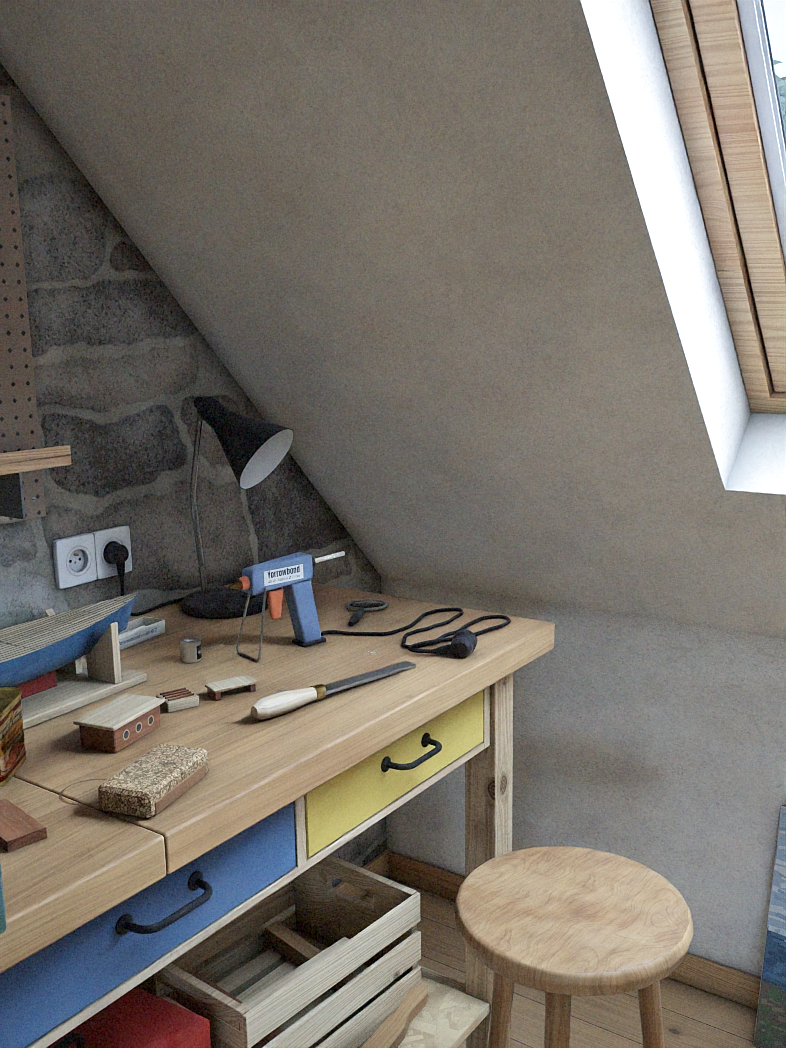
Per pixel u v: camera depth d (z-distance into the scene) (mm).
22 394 1544
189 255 1697
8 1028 941
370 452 1976
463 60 1168
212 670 1473
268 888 1231
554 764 2239
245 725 1267
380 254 1497
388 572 2393
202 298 1784
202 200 1566
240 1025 1442
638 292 1347
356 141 1337
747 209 1378
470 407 1717
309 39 1234
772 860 1989
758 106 1260
